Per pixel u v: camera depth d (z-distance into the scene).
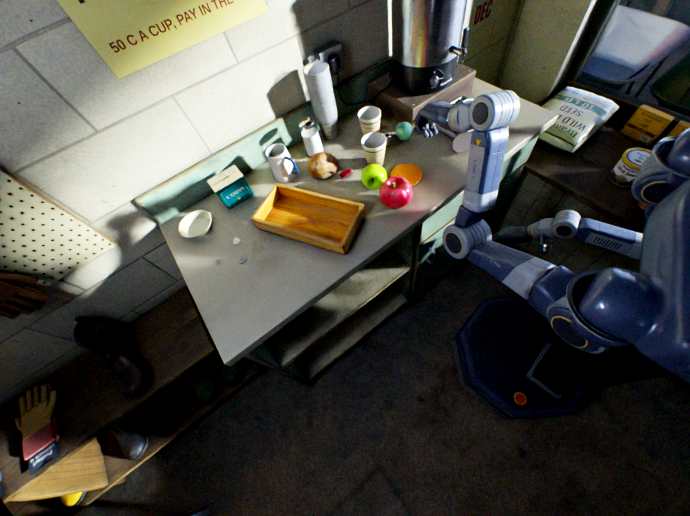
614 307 0.420
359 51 1.027
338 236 0.842
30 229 0.754
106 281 1.006
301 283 0.792
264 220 0.856
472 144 0.589
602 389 1.323
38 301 0.838
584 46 1.351
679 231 0.440
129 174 0.834
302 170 1.021
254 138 0.983
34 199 0.719
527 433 1.276
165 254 1.082
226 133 0.930
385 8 0.981
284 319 0.747
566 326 0.503
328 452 1.335
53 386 1.085
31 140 0.665
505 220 1.618
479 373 1.202
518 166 1.174
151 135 0.805
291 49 0.883
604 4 1.215
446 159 0.960
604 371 0.813
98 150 0.753
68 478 1.162
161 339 1.128
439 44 0.880
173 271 1.156
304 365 1.448
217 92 0.836
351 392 1.455
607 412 1.277
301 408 1.446
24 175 0.696
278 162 0.931
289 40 0.863
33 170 0.701
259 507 1.263
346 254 0.821
